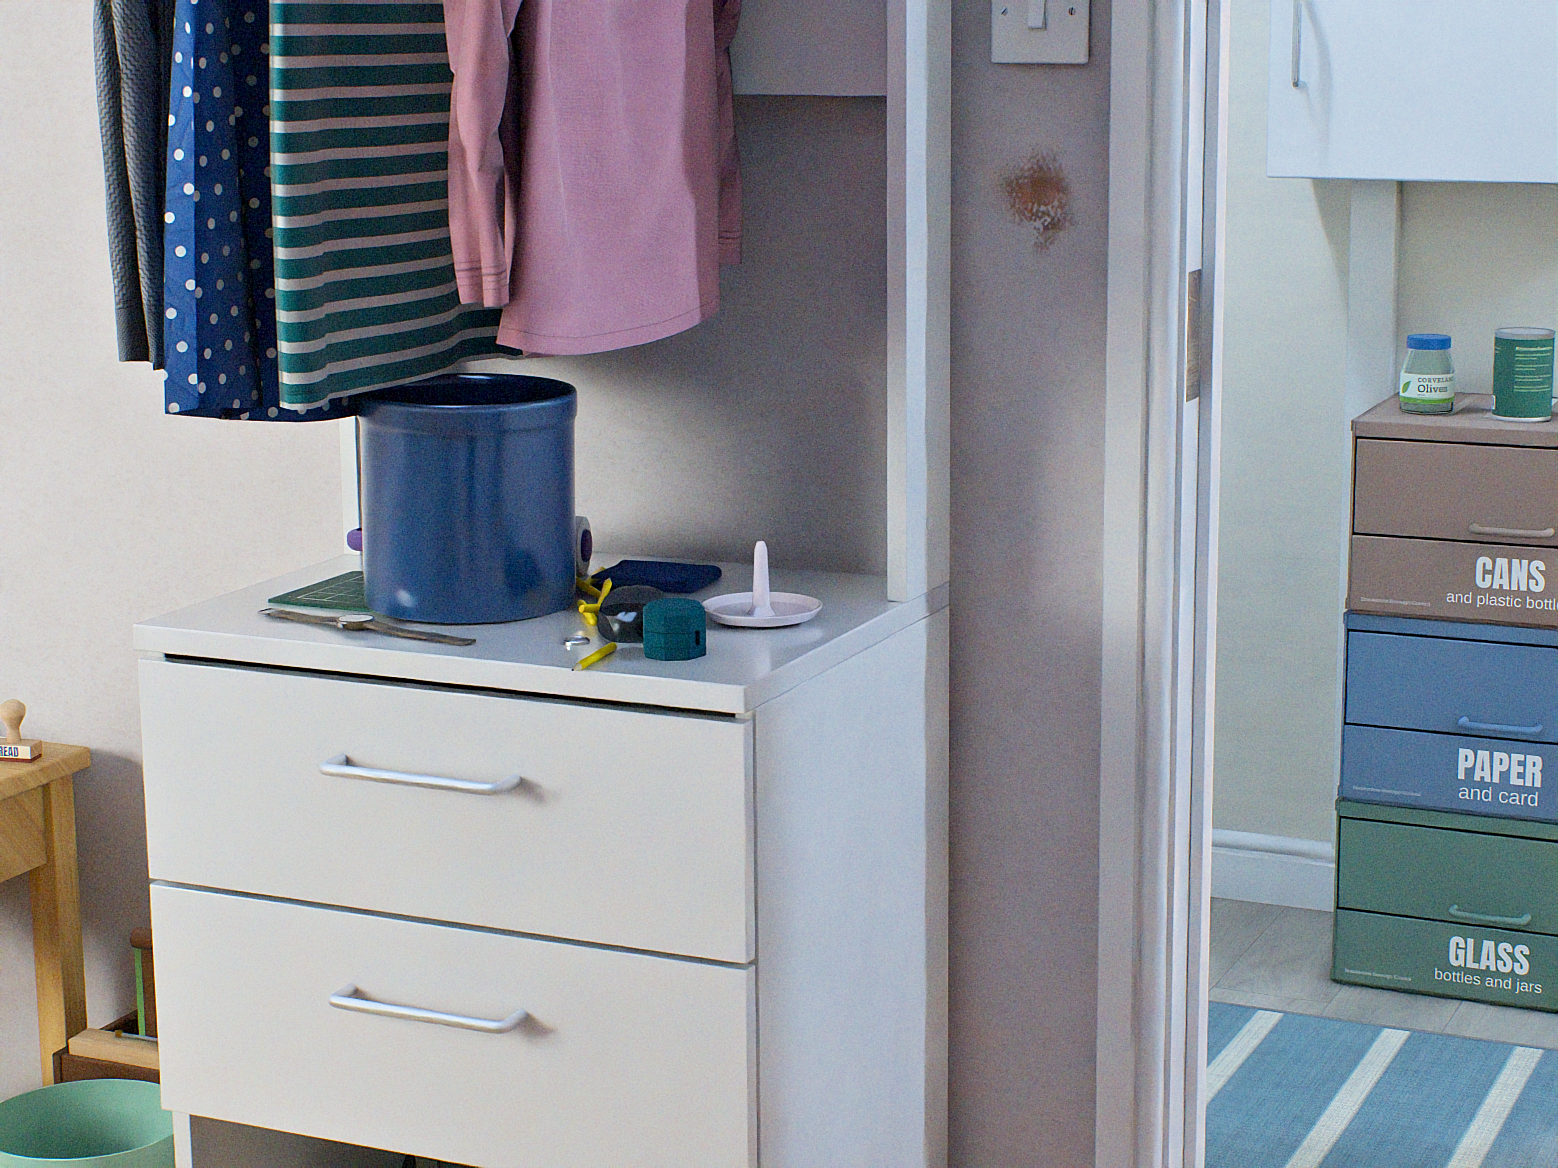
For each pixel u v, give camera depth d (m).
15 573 3.041
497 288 2.178
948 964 2.674
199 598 2.948
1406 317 3.895
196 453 2.916
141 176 2.293
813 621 2.424
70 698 3.042
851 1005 2.450
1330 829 4.074
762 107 2.591
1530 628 3.593
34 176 2.935
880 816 2.476
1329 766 4.057
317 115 2.277
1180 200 2.447
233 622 2.440
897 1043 2.553
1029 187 2.501
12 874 2.927
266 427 2.875
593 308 2.327
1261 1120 3.339
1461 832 3.680
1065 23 2.452
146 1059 2.881
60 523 3.004
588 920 2.307
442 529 2.403
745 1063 2.271
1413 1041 3.578
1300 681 4.051
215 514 2.921
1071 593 2.556
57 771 2.941
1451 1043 3.571
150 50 2.287
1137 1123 2.614
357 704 2.360
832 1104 2.429
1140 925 2.577
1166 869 2.562
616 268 2.363
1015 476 2.557
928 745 2.566
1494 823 3.659
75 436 2.975
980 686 2.608
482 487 2.397
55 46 2.895
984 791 2.626
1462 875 3.689
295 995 2.441
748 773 2.230
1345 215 3.903
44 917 2.992
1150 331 2.471
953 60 2.508
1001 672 2.597
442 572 2.411
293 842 2.412
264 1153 2.647
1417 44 3.621
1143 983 2.581
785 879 2.304
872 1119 2.513
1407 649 3.661
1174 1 2.405
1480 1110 3.362
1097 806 2.583
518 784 2.306
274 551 2.899
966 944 2.663
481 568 2.411
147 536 2.961
